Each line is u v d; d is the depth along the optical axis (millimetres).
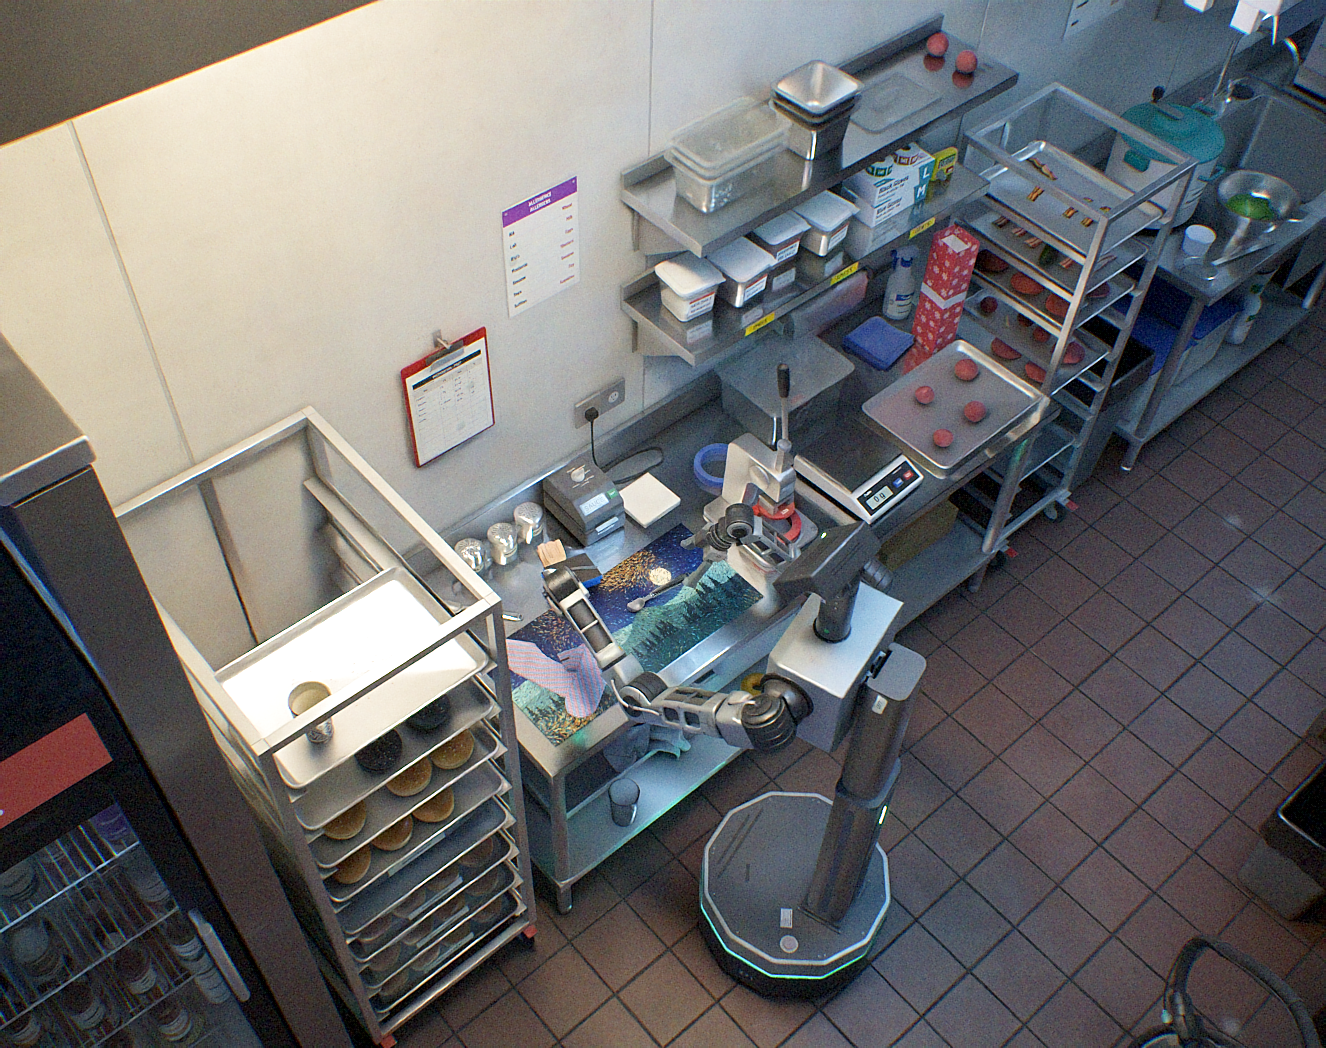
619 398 3605
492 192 2829
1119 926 3895
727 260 3283
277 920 2665
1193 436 5135
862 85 3111
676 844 4013
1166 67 4650
